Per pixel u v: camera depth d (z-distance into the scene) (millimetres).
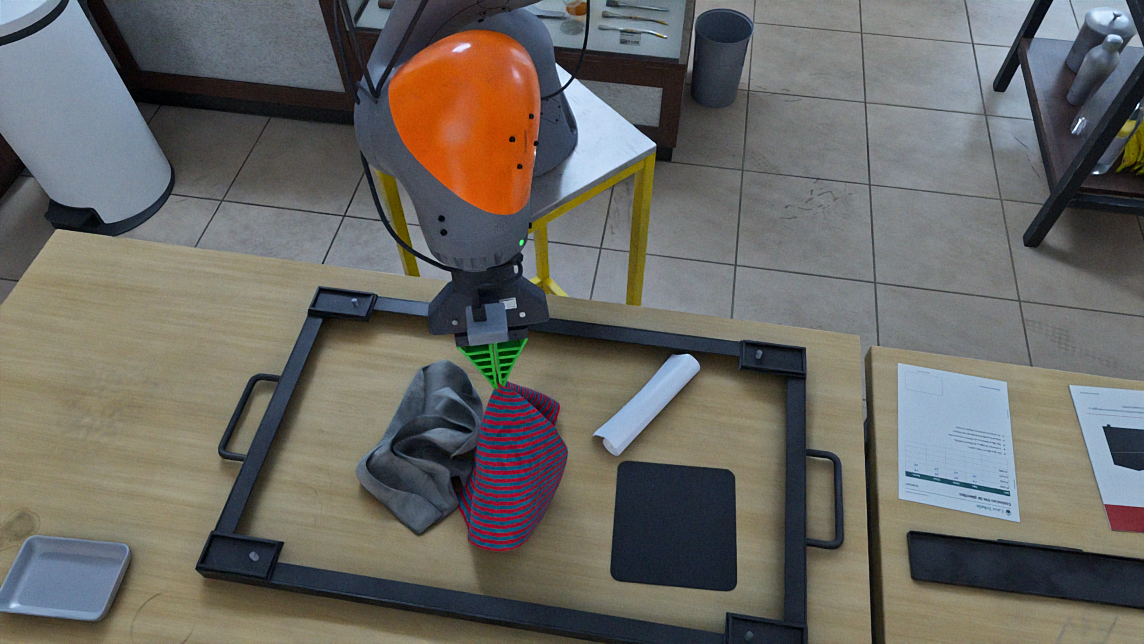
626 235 2433
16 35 1950
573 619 902
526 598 940
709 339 1120
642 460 1041
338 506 1007
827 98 2794
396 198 1547
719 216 2476
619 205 2504
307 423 1075
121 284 1213
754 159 2619
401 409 1081
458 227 705
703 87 2708
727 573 955
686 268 2358
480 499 918
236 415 1064
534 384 1108
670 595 941
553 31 2358
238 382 1112
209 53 2541
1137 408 1102
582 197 1332
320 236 2437
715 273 2346
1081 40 2457
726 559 965
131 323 1171
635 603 936
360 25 2380
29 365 1130
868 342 2204
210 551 945
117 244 1259
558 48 2315
